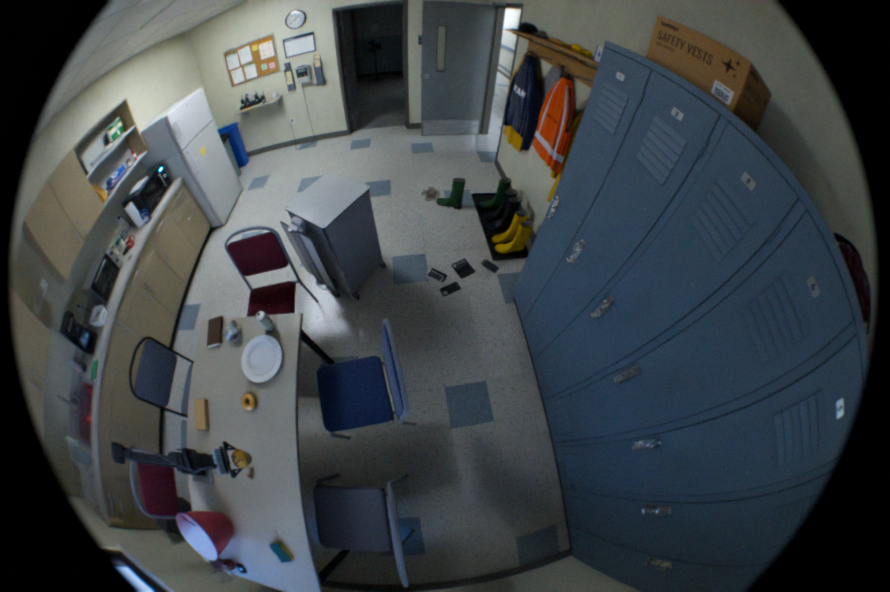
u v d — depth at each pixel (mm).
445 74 3024
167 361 1113
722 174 401
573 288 1267
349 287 2042
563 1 1154
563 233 1307
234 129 2899
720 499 286
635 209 783
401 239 2605
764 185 273
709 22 312
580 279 1198
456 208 2869
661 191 645
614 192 878
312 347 1533
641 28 711
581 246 1156
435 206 2892
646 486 640
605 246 987
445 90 3233
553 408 1513
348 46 2976
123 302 1114
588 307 1150
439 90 3223
